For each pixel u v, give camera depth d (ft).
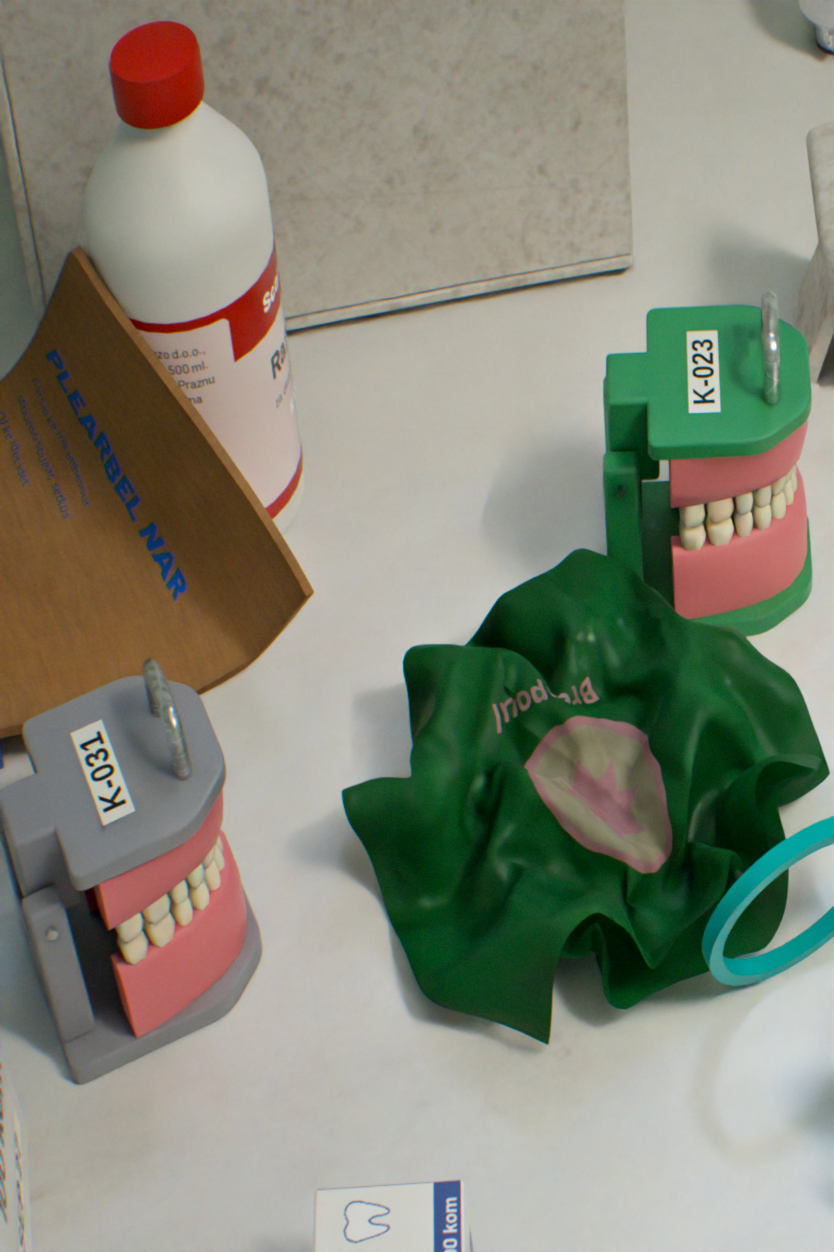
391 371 3.705
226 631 3.341
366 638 3.401
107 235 3.148
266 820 3.220
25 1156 2.899
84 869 2.804
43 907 2.852
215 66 3.428
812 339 3.665
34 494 3.416
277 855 3.188
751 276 3.835
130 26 3.353
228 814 3.224
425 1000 3.065
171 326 3.202
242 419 3.333
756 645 3.404
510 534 3.516
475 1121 2.968
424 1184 2.759
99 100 3.410
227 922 3.020
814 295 3.688
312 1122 2.961
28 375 3.420
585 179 3.702
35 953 2.906
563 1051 3.027
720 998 3.076
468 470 3.587
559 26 3.533
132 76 3.057
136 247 3.136
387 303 3.747
